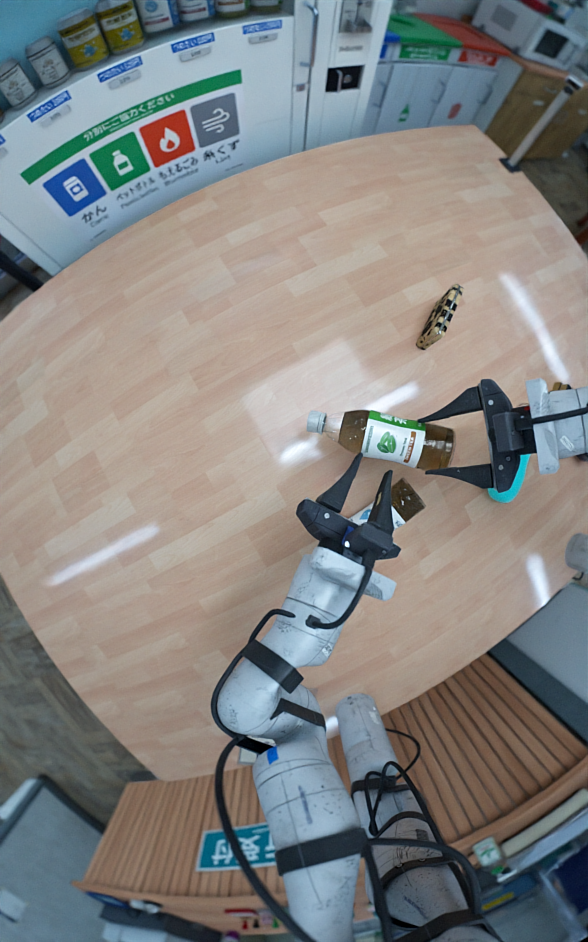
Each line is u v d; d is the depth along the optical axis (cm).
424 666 57.2
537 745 58.7
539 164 138.8
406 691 56.9
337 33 32.3
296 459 58.5
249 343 59.2
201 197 60.4
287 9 25.8
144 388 58.7
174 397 58.7
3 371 58.6
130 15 18.3
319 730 22.6
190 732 56.1
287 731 23.6
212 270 59.7
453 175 61.5
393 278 60.0
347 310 59.6
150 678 56.6
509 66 58.9
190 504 58.1
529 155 126.0
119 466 58.2
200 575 57.6
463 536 58.3
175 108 41.8
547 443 23.2
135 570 57.5
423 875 9.2
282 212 60.4
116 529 57.7
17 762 119.3
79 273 59.5
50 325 59.1
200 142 53.8
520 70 56.7
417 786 70.0
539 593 57.9
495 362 59.6
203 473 58.3
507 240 60.9
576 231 136.7
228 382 58.9
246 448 58.5
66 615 56.8
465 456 58.8
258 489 58.3
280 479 58.4
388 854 13.9
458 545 58.2
